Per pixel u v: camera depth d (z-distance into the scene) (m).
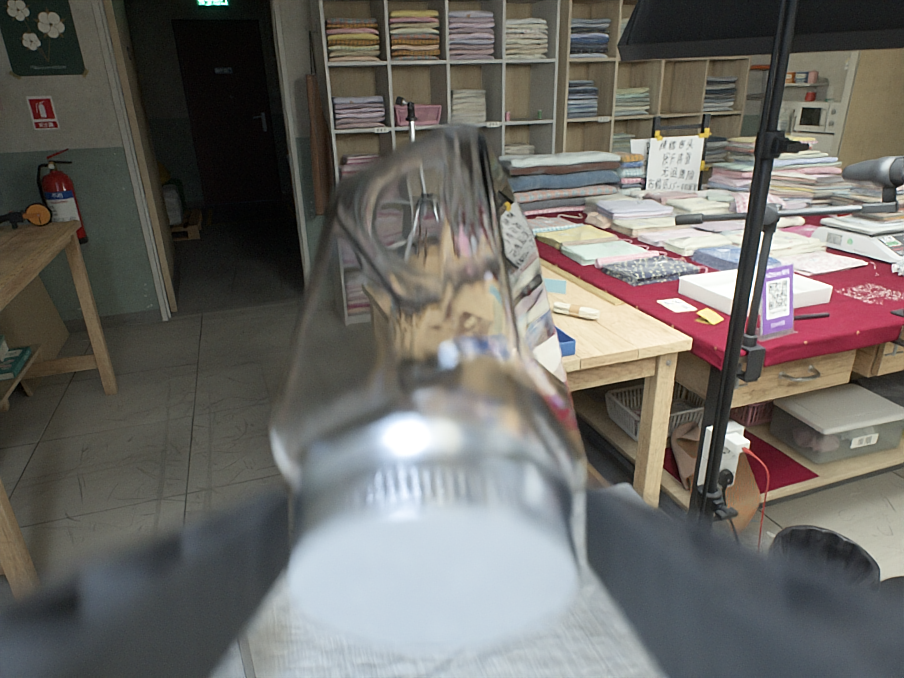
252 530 0.086
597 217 2.553
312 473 0.089
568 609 0.554
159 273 3.797
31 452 2.474
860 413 1.898
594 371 1.417
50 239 2.312
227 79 7.294
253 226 6.469
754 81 4.626
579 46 3.784
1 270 1.928
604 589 0.095
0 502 1.563
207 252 5.474
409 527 0.079
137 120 3.573
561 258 2.103
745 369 1.499
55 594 0.058
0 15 3.064
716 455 0.967
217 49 7.149
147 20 6.765
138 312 3.791
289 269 4.887
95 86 3.300
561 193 2.805
